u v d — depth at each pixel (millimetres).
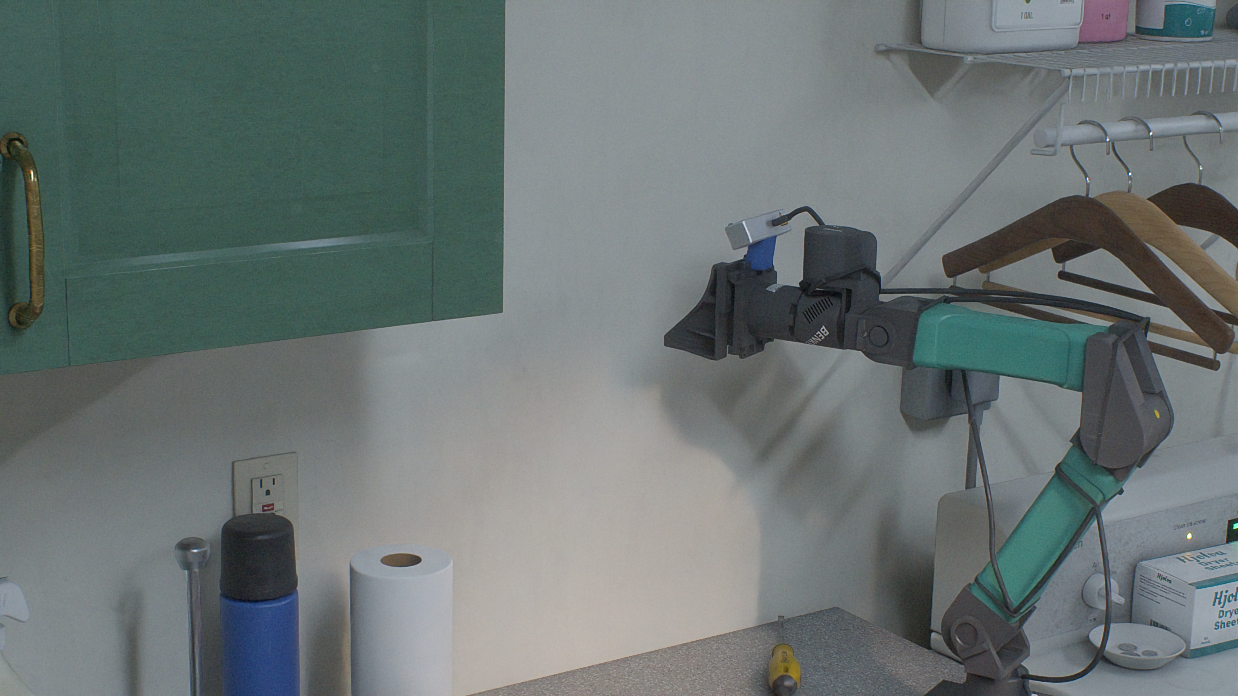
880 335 2057
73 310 1586
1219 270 2205
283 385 2074
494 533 2256
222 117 1622
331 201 1693
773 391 2439
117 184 1586
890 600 2622
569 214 2224
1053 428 2725
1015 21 2314
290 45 1642
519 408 2240
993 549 2044
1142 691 2312
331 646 2169
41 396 1934
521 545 2280
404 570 2001
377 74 1690
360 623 2008
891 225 2489
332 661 2174
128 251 1609
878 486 2568
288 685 2027
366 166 1702
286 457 2087
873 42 2413
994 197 2576
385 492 2167
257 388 2058
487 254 1784
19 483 1939
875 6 2403
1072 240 2526
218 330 1657
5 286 1551
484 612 2271
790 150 2377
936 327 2033
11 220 1544
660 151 2274
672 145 2282
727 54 2298
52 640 1991
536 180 2191
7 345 1562
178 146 1607
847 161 2429
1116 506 2452
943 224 2375
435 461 2194
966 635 2071
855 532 2562
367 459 2146
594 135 2221
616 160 2244
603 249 2259
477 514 2238
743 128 2332
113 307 1603
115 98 1571
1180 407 2862
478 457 2224
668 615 2420
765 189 2368
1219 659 2409
